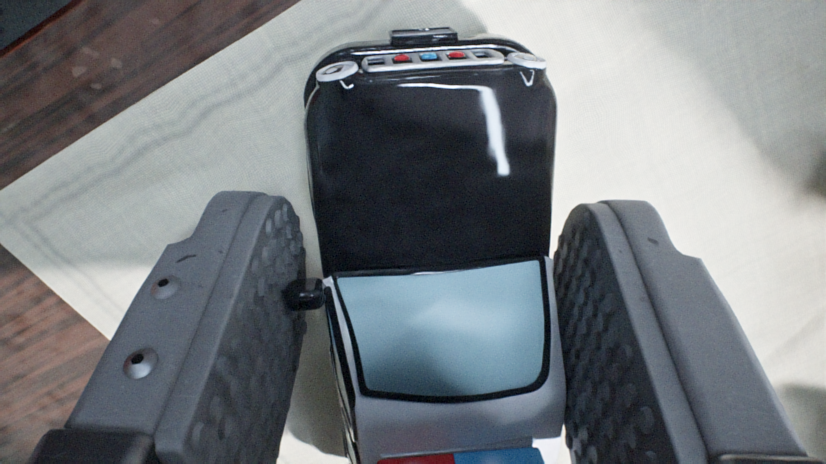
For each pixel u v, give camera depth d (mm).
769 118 114
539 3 99
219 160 107
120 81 99
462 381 88
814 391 159
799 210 127
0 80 97
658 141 115
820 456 175
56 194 107
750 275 135
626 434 66
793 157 120
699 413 55
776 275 136
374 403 87
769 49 107
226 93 101
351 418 88
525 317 91
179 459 55
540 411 89
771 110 114
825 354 151
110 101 101
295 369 100
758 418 55
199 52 98
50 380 130
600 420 76
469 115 81
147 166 106
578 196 119
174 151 105
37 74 97
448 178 85
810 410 163
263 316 78
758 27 105
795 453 53
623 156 115
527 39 102
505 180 87
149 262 117
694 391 57
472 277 92
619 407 67
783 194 124
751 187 122
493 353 89
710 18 103
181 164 107
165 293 67
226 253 74
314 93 81
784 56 108
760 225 128
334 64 84
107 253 115
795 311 142
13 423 136
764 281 136
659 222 78
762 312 141
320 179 85
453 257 91
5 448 140
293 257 98
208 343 63
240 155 107
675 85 109
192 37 97
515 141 84
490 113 82
